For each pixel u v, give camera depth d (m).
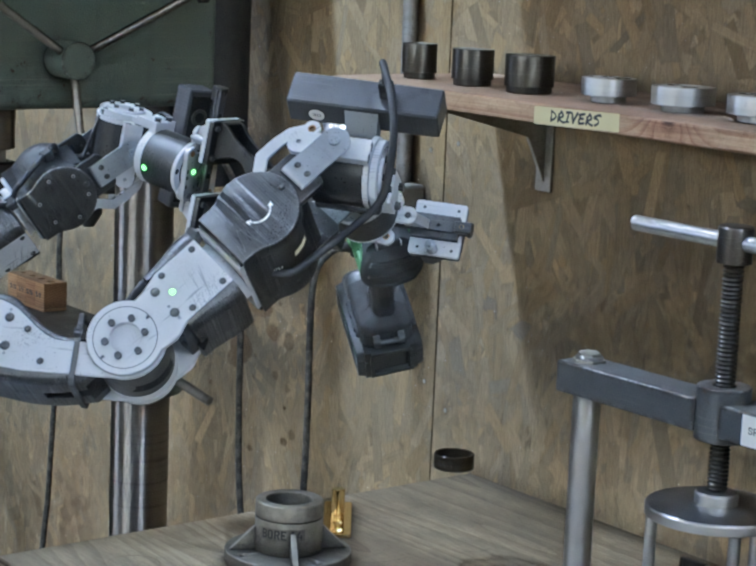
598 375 1.490
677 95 1.728
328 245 1.489
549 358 2.129
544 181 2.109
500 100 1.831
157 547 1.932
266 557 1.875
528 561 1.938
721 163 1.912
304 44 2.444
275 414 2.557
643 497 2.031
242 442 2.624
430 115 1.531
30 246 1.925
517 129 2.074
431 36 2.247
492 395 2.209
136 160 1.906
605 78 1.814
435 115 1.530
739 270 1.393
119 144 1.926
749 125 1.650
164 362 1.453
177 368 1.497
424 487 2.184
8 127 2.283
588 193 2.062
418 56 2.012
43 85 2.248
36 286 2.447
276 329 2.540
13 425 3.152
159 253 2.422
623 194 2.021
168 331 1.436
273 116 2.509
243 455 2.624
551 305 2.120
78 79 2.224
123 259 2.422
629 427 2.040
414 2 2.245
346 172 1.486
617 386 1.475
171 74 2.351
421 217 1.604
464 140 2.215
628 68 2.002
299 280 1.513
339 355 2.435
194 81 2.373
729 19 1.890
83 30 2.268
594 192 2.055
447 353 2.267
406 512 2.086
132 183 1.934
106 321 1.441
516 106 1.813
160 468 2.477
